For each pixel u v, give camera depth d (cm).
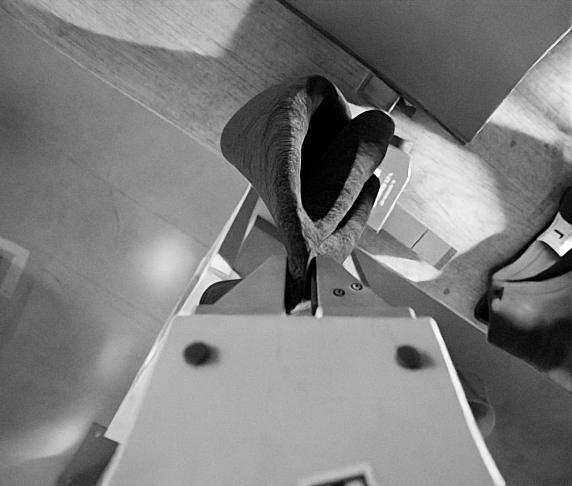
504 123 39.0
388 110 35.9
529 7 22.2
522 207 42.9
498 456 174.3
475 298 48.1
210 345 8.0
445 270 46.4
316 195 17.7
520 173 41.2
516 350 42.9
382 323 8.5
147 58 36.8
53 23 35.7
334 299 11.6
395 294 137.4
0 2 35.6
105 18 35.3
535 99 38.0
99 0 34.8
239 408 6.7
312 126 26.8
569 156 40.4
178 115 39.1
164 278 135.5
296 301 13.7
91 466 178.0
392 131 26.8
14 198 123.3
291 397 6.9
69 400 162.1
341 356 7.7
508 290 45.6
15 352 150.8
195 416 6.6
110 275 135.2
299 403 6.8
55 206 124.4
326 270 13.2
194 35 35.9
